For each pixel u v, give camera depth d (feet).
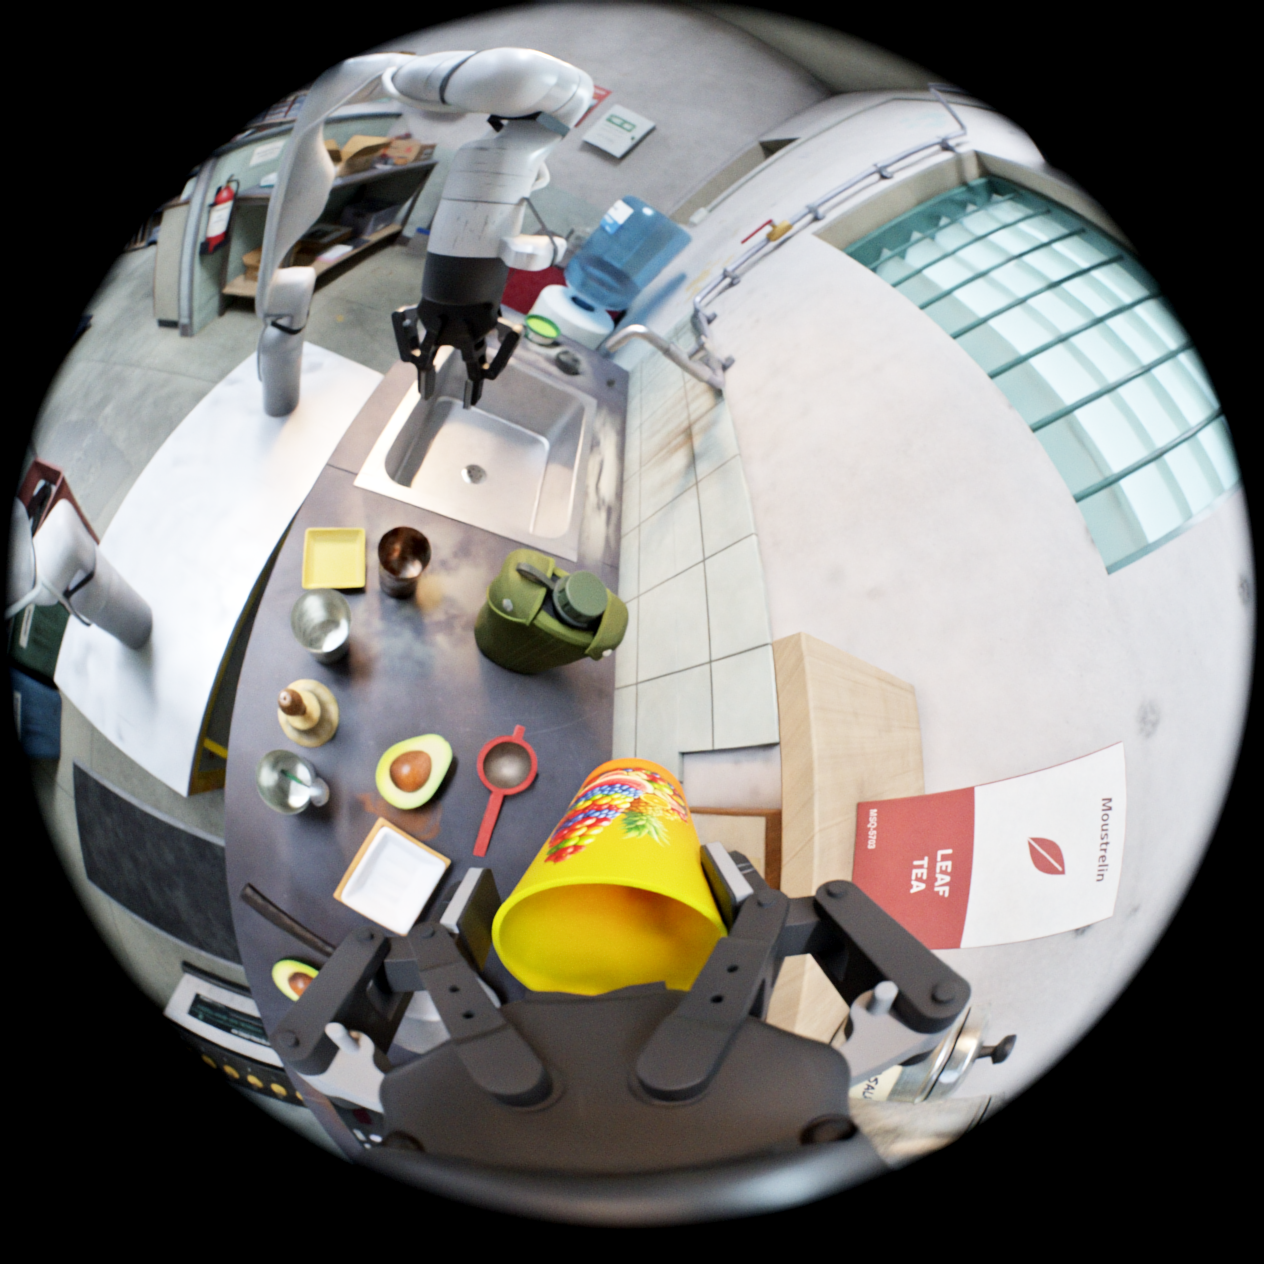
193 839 1.521
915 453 1.035
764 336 1.854
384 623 1.450
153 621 0.920
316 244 3.080
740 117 2.680
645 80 1.907
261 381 1.361
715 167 4.121
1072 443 0.725
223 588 1.288
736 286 2.257
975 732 0.719
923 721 0.859
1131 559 0.446
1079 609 0.519
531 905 0.408
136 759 0.639
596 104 2.583
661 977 0.350
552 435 3.019
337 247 3.517
